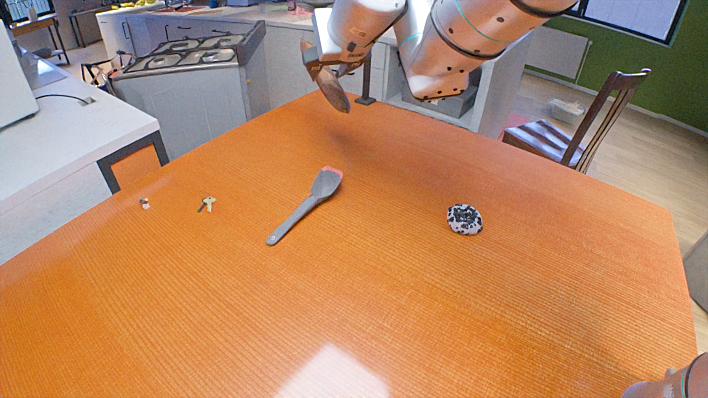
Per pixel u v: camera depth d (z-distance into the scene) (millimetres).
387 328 495
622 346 446
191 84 1210
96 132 775
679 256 602
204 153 881
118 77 1132
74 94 1033
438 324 501
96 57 5086
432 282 567
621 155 2594
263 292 540
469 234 650
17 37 5015
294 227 666
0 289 478
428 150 920
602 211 730
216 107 1290
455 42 355
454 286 560
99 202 760
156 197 725
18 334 416
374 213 707
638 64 3379
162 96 1221
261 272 573
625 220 703
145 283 534
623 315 494
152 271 557
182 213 686
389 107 1144
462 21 318
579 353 445
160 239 621
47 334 427
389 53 1696
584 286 551
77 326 449
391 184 789
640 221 701
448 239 650
